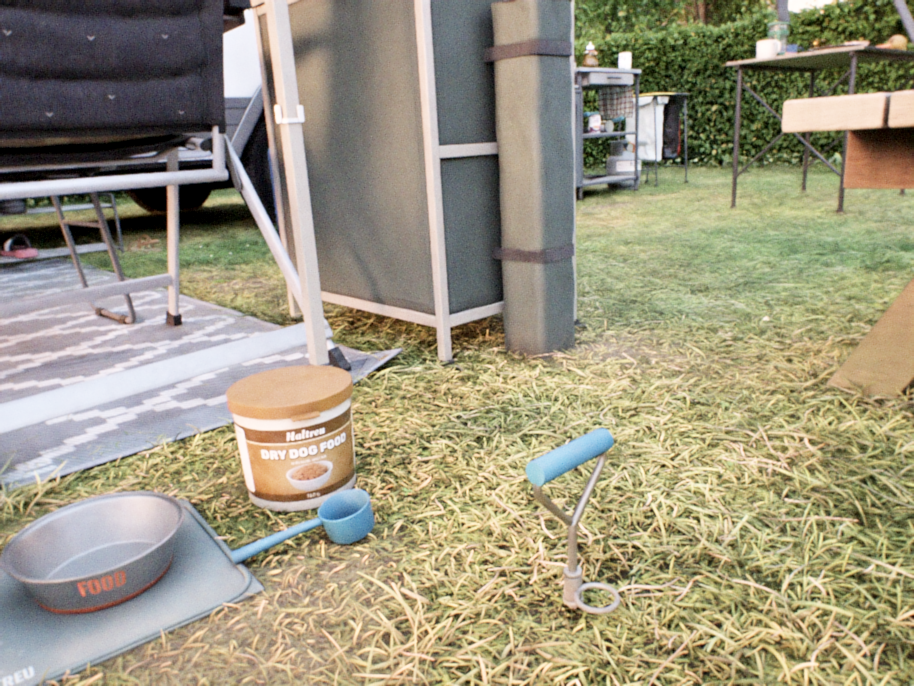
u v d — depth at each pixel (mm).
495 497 801
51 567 726
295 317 1735
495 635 592
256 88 3588
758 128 5945
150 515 773
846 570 655
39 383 1362
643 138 5069
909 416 991
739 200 3869
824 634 574
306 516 796
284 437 800
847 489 811
